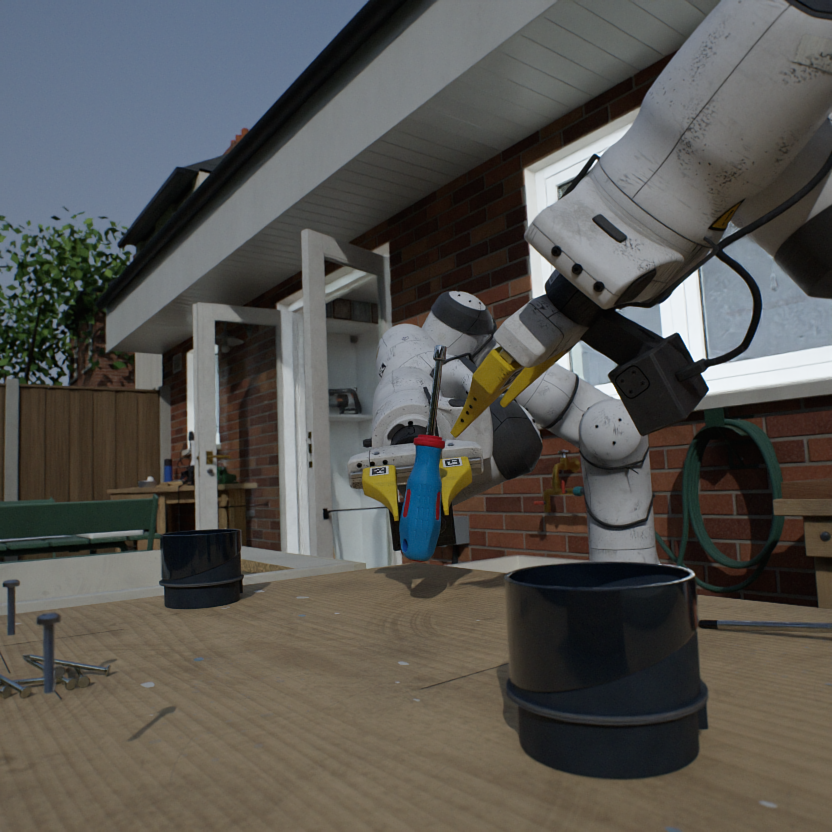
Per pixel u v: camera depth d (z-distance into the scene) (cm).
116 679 39.3
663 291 39.6
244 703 34.1
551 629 24.8
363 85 277.6
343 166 290.2
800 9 30.9
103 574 116.8
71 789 24.6
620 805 21.8
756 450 197.8
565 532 256.3
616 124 244.5
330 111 299.8
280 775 25.3
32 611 68.5
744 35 32.1
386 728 29.9
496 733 28.7
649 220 37.1
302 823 21.6
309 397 308.6
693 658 25.1
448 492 59.1
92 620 57.9
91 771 26.2
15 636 52.2
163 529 484.6
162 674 40.1
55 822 22.0
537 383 115.2
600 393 119.1
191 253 449.9
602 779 23.8
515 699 26.2
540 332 42.0
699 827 20.1
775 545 186.4
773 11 31.3
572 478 253.7
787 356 197.8
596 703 23.9
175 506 639.9
